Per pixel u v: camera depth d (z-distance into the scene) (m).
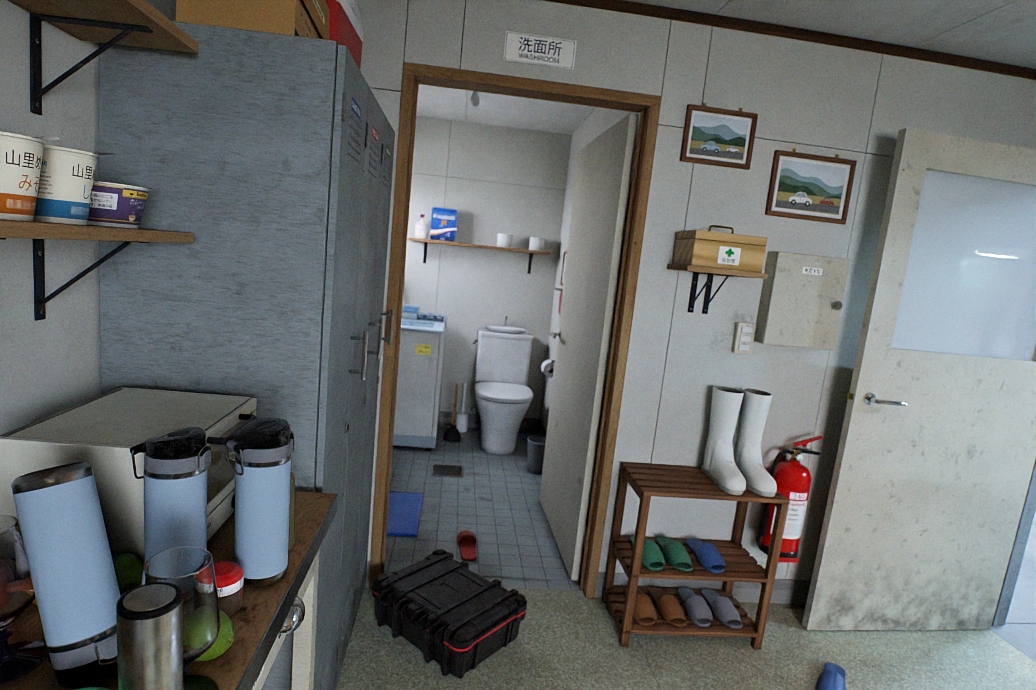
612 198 2.386
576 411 2.695
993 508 2.356
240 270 1.207
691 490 2.105
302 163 1.182
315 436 1.279
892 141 2.233
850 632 2.369
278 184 1.185
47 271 1.040
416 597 2.048
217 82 1.143
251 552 0.870
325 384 1.273
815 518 2.479
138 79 1.129
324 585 1.427
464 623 1.926
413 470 3.654
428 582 2.145
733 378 2.339
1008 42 2.032
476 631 1.916
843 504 2.263
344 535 1.672
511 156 4.336
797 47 2.142
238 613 0.824
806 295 2.219
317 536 1.073
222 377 1.240
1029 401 2.289
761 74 2.148
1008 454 2.320
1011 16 1.846
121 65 1.122
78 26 0.985
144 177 1.160
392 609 2.089
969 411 2.262
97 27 0.982
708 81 2.136
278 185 1.185
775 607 2.506
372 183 1.639
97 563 0.673
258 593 0.875
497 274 4.475
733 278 2.269
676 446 2.367
